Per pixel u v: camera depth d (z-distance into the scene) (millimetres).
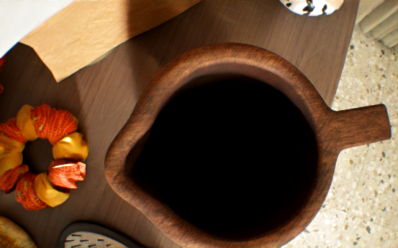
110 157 155
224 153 332
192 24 355
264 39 362
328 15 374
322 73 364
